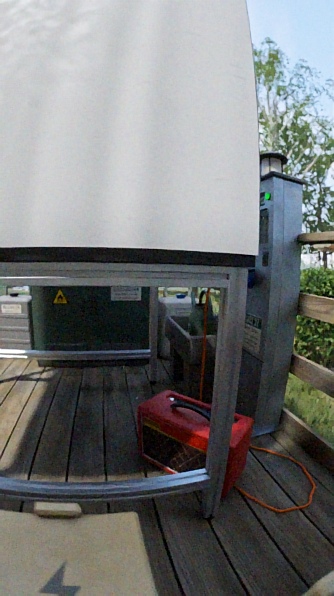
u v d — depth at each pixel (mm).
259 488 685
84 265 391
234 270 470
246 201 441
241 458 700
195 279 450
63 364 1611
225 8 364
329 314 819
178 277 450
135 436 976
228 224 436
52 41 284
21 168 322
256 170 441
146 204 387
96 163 358
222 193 426
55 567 90
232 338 498
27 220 340
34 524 119
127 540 127
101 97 339
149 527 524
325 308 839
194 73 380
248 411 1040
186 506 617
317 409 1949
